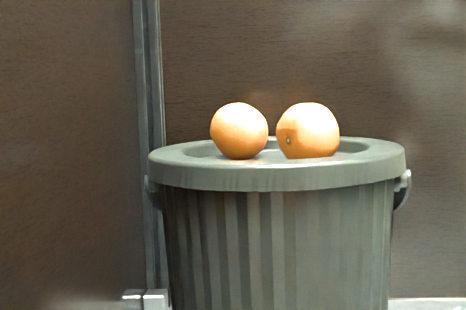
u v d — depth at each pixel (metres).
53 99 0.544
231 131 0.638
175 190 0.579
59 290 0.547
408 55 0.845
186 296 0.593
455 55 0.841
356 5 0.841
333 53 0.851
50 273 0.527
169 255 0.620
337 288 0.557
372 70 0.850
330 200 0.542
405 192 0.639
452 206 0.866
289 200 0.534
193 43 0.861
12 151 0.460
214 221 0.554
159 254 0.871
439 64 0.844
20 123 0.475
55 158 0.545
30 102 0.495
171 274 0.622
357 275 0.566
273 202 0.534
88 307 0.624
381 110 0.856
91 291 0.634
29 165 0.490
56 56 0.553
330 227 0.546
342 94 0.857
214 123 0.649
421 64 0.845
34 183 0.499
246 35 0.855
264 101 0.864
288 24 0.850
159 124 0.847
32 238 0.492
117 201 0.738
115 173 0.733
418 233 0.874
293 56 0.854
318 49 0.851
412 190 0.867
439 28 0.838
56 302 0.539
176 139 0.879
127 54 0.801
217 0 0.851
